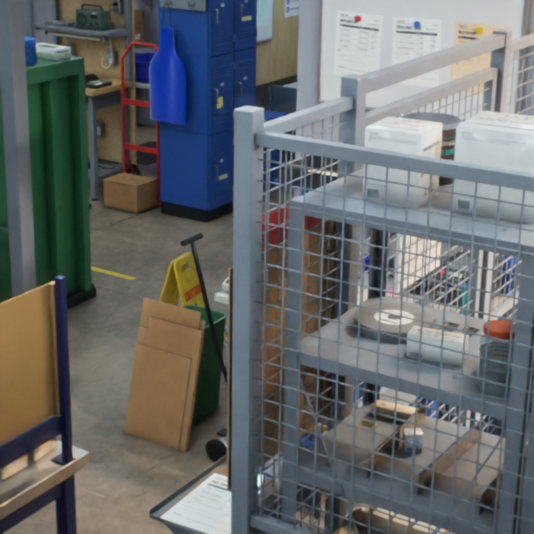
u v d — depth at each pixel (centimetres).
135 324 691.1
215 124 860.2
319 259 315.0
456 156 261.4
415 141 263.3
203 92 850.2
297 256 276.2
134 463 535.2
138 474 525.8
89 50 954.4
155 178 996.4
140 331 558.2
